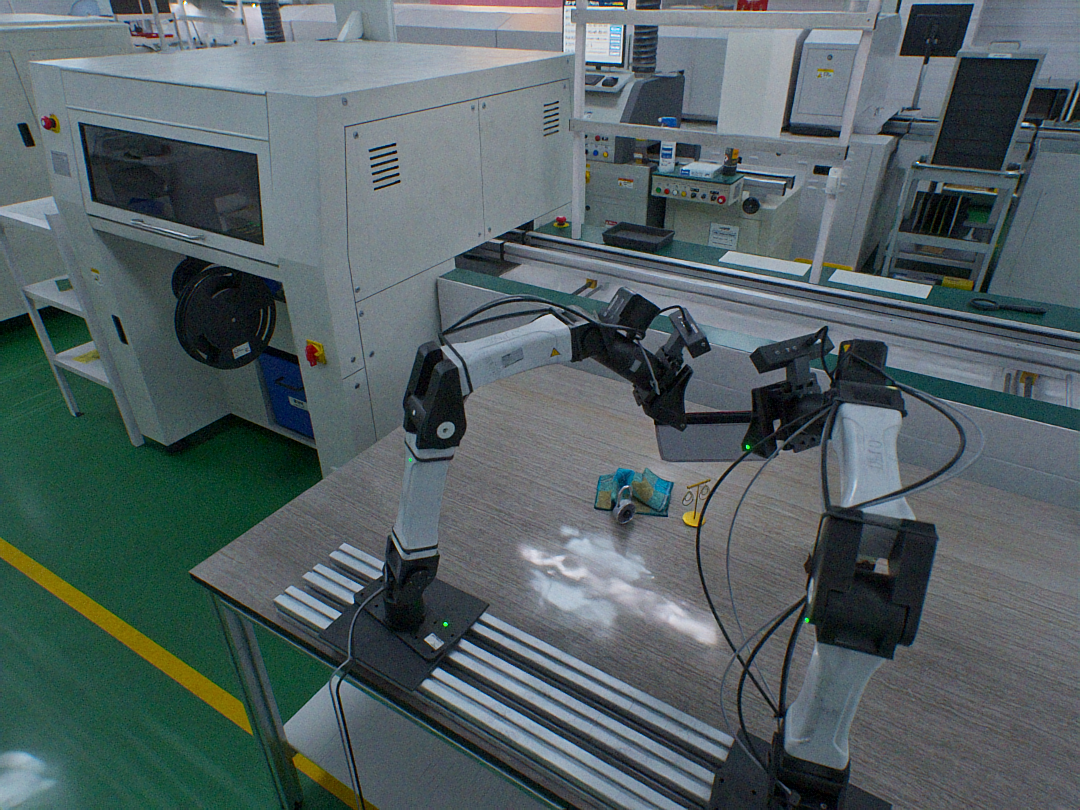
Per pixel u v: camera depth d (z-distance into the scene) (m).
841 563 0.659
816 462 1.605
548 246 2.636
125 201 2.654
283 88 1.848
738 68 2.047
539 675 1.103
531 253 2.512
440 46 2.912
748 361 1.826
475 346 0.977
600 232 2.669
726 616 1.221
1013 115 3.432
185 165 2.701
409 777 1.551
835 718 0.747
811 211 4.339
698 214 3.624
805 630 1.196
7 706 1.983
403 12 5.494
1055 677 1.120
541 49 4.816
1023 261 4.025
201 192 2.783
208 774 1.807
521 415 1.781
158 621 2.231
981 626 1.205
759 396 0.974
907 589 0.646
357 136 1.858
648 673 1.122
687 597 1.258
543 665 1.087
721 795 0.901
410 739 1.626
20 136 3.723
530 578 1.299
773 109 2.046
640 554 1.351
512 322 2.194
